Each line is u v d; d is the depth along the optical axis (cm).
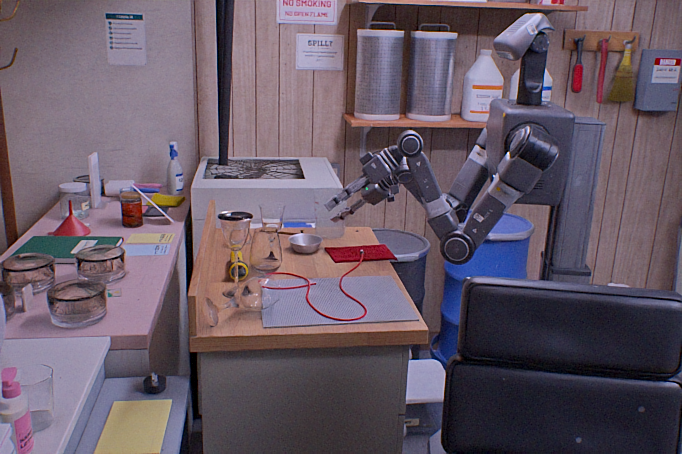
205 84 278.9
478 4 251.9
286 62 280.7
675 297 123.0
